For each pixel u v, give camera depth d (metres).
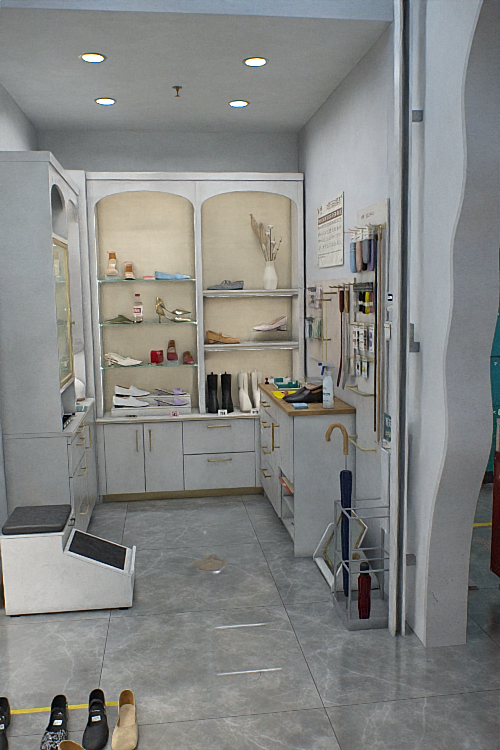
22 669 2.610
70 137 4.679
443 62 2.376
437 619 2.715
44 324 3.339
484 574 3.419
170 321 4.916
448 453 2.469
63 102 3.986
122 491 4.684
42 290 3.317
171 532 4.109
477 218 2.302
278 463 4.001
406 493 2.741
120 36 2.981
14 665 2.639
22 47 3.085
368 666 2.597
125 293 4.852
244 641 2.802
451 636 2.734
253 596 3.220
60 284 3.866
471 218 2.299
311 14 2.809
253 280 4.962
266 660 2.653
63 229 3.830
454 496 2.582
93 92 3.802
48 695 2.436
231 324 4.982
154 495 4.778
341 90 3.696
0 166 3.218
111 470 4.655
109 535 4.072
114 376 4.917
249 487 4.863
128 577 3.087
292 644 2.772
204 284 4.918
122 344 4.895
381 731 2.206
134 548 3.352
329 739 2.172
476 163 2.225
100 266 4.805
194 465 4.728
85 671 2.592
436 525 2.628
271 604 3.134
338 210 3.816
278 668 2.594
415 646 2.737
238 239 4.909
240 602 3.160
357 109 3.416
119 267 4.823
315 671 2.569
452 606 2.716
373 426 3.289
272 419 4.171
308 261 4.674
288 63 3.377
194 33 2.964
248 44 3.108
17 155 3.222
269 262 4.807
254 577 3.437
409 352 2.695
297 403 3.720
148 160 4.768
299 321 4.786
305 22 2.861
